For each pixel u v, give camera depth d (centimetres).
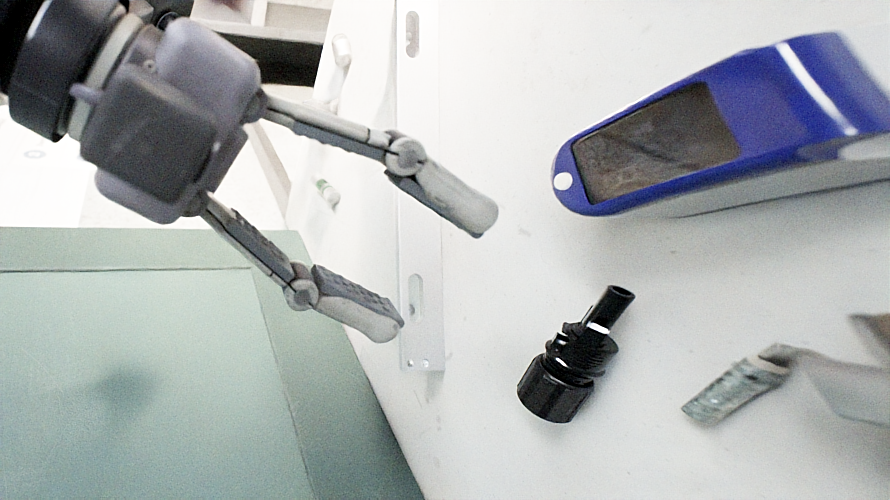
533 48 22.6
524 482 22.9
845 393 13.6
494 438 24.6
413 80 28.9
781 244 15.4
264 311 41.6
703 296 16.5
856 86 12.5
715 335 16.4
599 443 19.6
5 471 28.2
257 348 38.4
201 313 40.9
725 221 16.1
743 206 15.9
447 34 28.7
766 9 16.1
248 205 62.8
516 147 23.3
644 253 17.8
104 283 42.5
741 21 16.4
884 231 14.4
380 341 16.6
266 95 12.9
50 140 12.6
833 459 15.3
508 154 23.8
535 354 22.1
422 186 14.4
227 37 124.9
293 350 38.3
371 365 37.1
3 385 32.7
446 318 28.2
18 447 29.4
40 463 28.7
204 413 32.9
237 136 12.8
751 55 13.3
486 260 25.1
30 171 62.4
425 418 30.2
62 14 10.7
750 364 15.5
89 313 39.2
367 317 16.1
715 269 16.3
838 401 13.7
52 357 35.1
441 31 29.3
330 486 29.5
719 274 16.2
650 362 17.8
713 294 16.4
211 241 49.5
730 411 16.2
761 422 16.0
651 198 14.7
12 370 33.8
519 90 23.2
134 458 29.6
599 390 19.4
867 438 14.9
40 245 45.2
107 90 9.8
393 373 33.9
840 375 13.6
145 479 28.7
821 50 12.8
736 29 16.5
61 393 32.7
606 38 19.5
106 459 29.4
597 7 19.9
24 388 32.7
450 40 28.4
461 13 27.6
